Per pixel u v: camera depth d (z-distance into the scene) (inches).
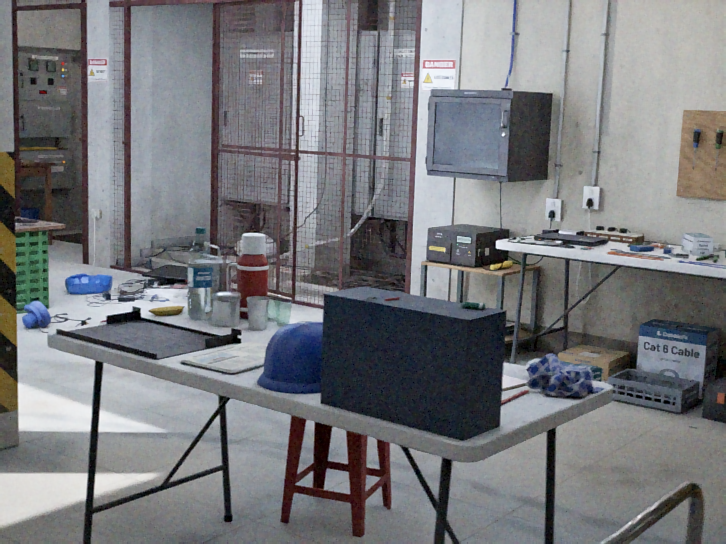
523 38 245.99
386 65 330.11
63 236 420.32
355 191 342.97
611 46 232.81
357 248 367.01
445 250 244.21
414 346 90.97
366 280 341.70
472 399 89.17
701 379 211.81
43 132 419.11
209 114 374.10
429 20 260.83
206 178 376.83
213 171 312.11
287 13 369.43
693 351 212.08
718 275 193.29
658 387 204.76
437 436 89.86
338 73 330.29
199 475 138.87
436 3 259.06
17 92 371.74
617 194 235.55
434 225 266.25
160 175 360.13
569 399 102.74
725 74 218.07
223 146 310.87
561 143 242.75
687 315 228.44
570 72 239.53
